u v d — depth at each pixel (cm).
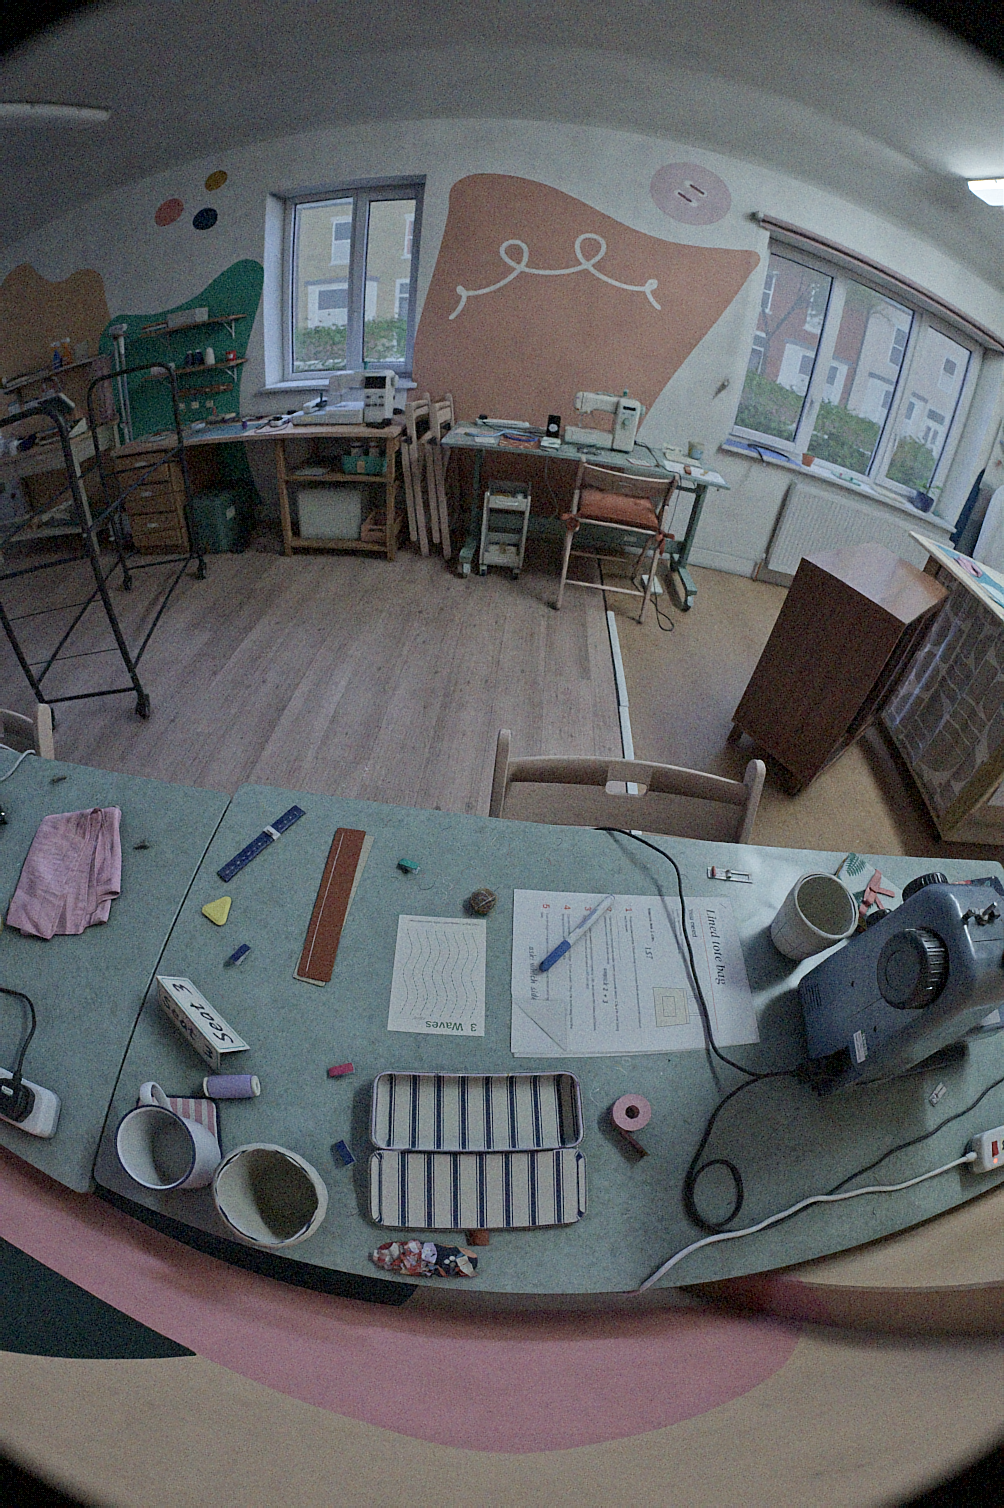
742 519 297.0
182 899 61.1
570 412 265.1
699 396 246.7
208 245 184.5
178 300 209.4
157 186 142.8
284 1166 40.4
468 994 57.2
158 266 188.7
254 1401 11.2
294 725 189.9
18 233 129.8
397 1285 48.0
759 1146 44.6
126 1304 17.5
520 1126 46.6
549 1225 38.6
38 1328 8.0
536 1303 44.8
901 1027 36.8
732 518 297.8
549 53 78.8
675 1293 45.9
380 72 92.2
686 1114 47.9
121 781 73.1
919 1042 35.5
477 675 218.5
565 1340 30.4
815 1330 21.5
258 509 319.2
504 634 241.7
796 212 149.1
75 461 240.2
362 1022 53.6
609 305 216.0
